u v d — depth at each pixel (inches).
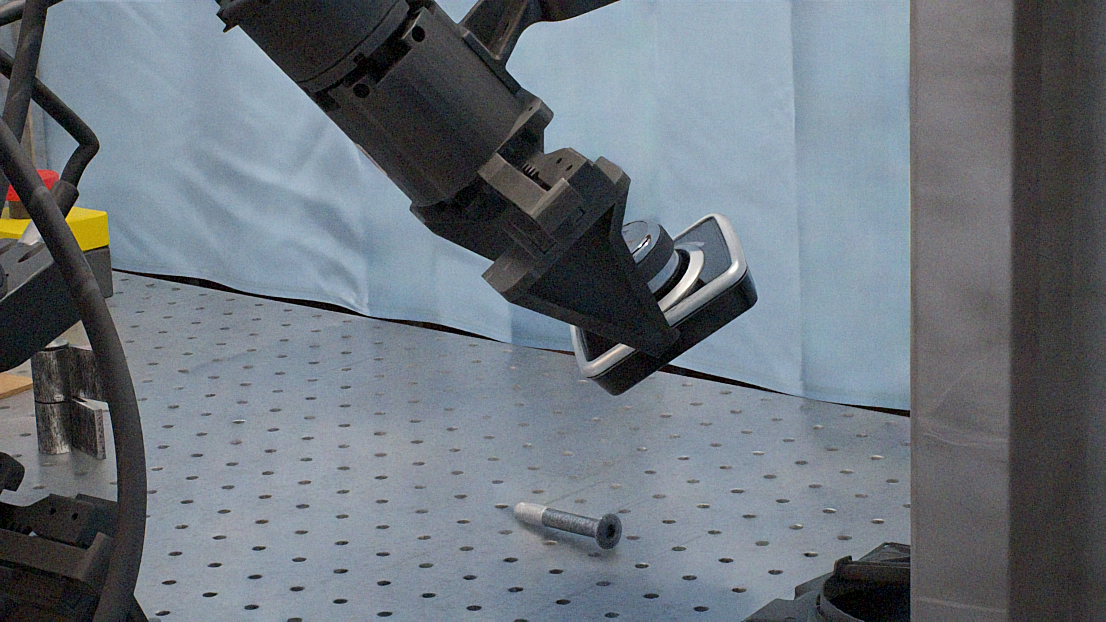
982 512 7.64
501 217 38.13
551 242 33.81
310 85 34.59
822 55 47.89
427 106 34.53
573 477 45.51
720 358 51.50
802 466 45.50
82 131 35.26
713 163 50.52
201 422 49.69
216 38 59.34
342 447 47.88
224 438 48.55
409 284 56.98
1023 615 7.66
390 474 45.92
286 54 34.26
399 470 46.14
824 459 45.86
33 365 47.63
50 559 32.29
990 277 7.44
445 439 47.95
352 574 40.76
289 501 44.59
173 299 60.04
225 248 60.92
